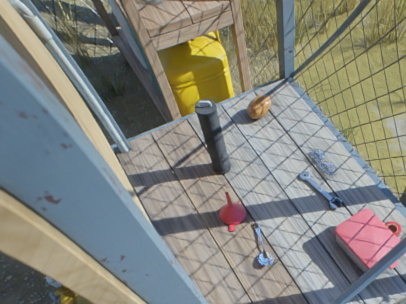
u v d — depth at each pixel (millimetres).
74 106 615
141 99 1991
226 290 1006
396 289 1011
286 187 1148
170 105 1463
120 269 223
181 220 1095
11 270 1577
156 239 230
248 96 1308
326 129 1244
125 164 1179
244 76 1533
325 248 1064
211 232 1081
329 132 1238
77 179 155
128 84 2030
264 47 2168
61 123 136
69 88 758
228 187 1146
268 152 1204
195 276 1022
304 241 1070
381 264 415
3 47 134
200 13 1277
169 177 1159
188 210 1110
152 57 1294
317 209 1116
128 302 246
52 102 143
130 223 194
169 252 277
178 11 1271
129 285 243
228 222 1081
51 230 166
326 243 1069
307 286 1012
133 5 1190
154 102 1836
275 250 1057
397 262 972
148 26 1240
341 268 1036
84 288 208
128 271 229
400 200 1230
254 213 1107
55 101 152
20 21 792
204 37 1491
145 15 1254
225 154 1102
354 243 987
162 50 1466
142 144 1214
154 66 1317
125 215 187
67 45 2093
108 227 188
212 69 1503
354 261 1030
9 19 632
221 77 1552
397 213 1109
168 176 1161
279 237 1074
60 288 875
